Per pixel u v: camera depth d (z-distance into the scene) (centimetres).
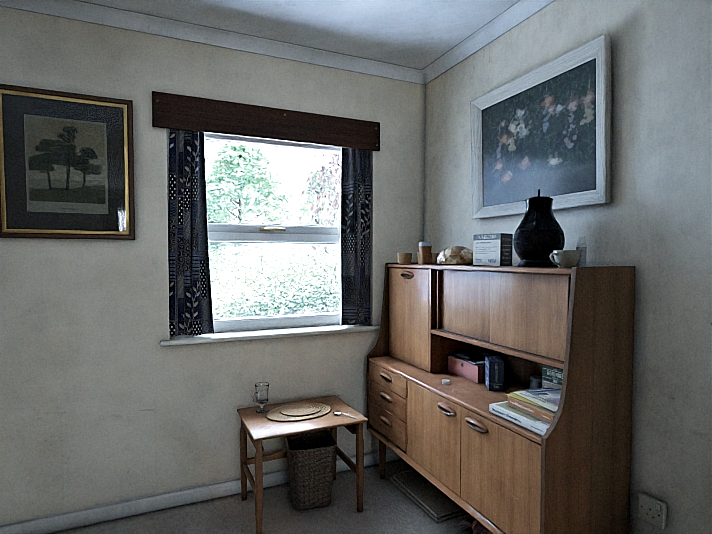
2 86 196.1
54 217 207.6
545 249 171.7
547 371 184.1
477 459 178.1
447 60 261.5
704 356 142.8
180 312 236.6
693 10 144.2
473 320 205.7
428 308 233.3
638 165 161.5
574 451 151.1
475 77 243.0
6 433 204.2
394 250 283.4
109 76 216.1
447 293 223.9
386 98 277.5
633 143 163.0
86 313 215.5
